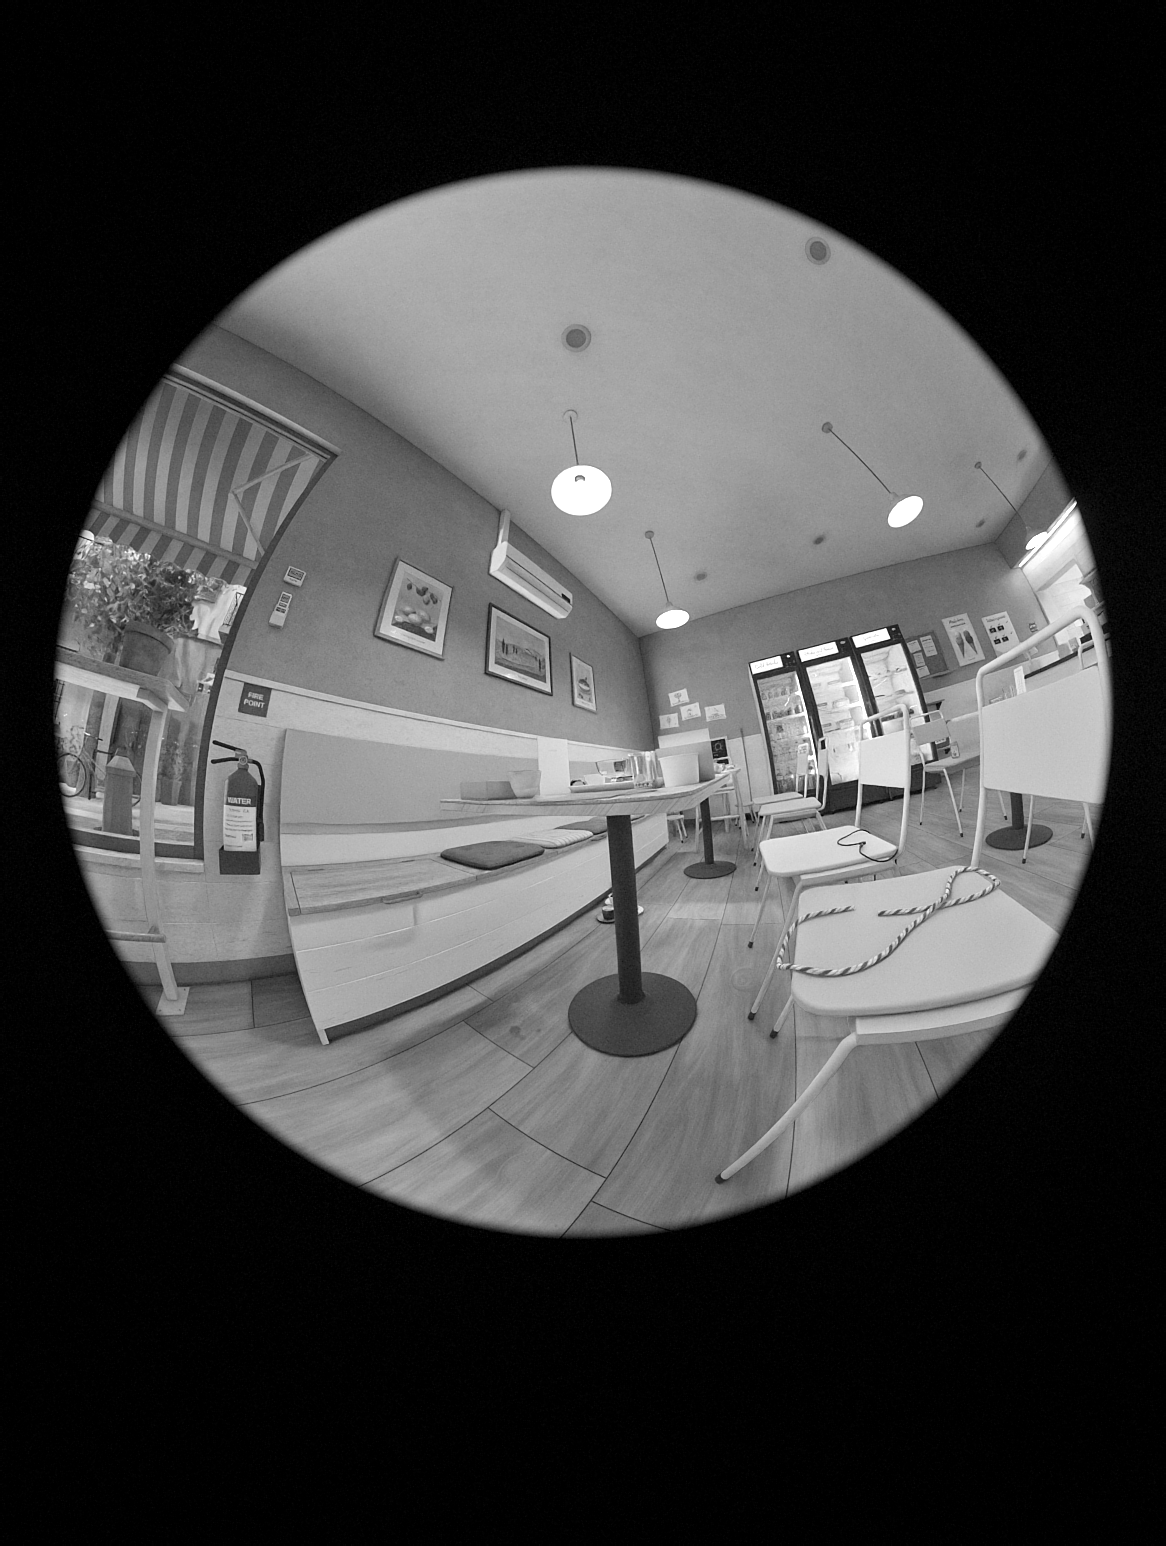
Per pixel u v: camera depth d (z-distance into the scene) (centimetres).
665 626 255.3
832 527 233.4
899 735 50.9
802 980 20.3
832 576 318.8
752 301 58.5
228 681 59.6
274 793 69.1
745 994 55.2
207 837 42.7
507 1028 52.2
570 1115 24.3
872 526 215.4
